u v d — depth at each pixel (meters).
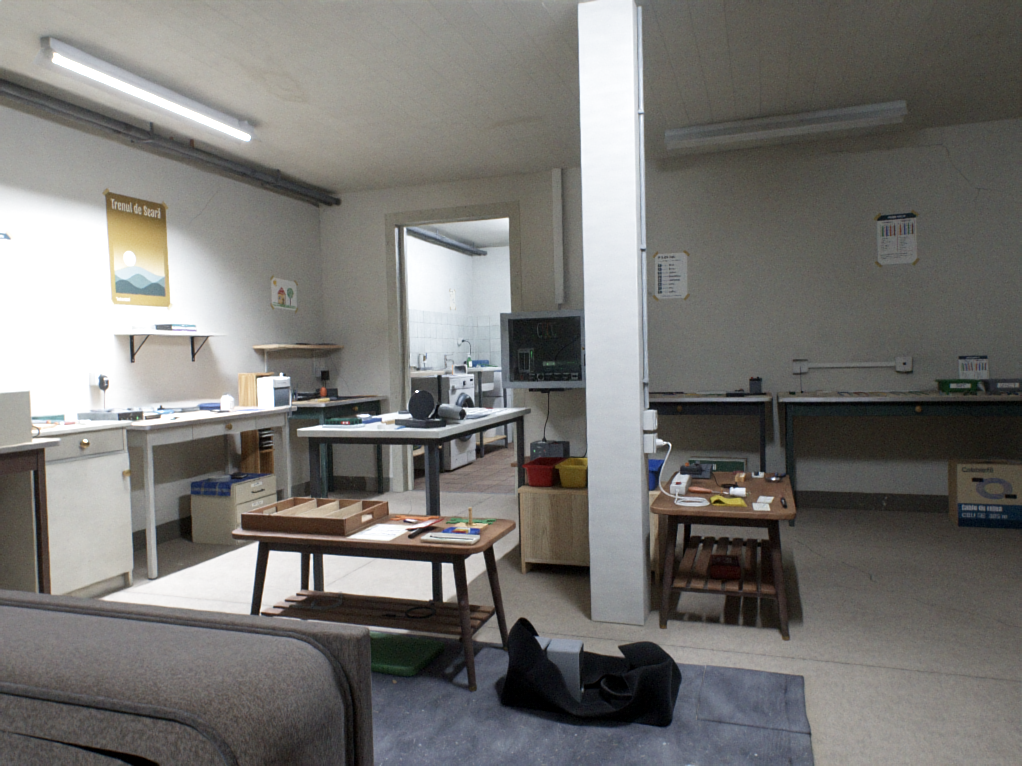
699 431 4.983
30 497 3.013
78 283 3.786
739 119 4.201
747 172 4.817
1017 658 2.424
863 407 4.145
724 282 4.891
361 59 3.225
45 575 2.858
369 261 5.731
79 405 3.782
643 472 2.817
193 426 3.820
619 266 2.754
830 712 2.093
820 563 3.539
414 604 2.595
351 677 0.553
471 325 8.884
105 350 3.935
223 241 4.806
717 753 1.882
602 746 1.929
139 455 4.139
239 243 4.953
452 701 2.202
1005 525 4.118
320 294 5.852
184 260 4.480
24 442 2.751
